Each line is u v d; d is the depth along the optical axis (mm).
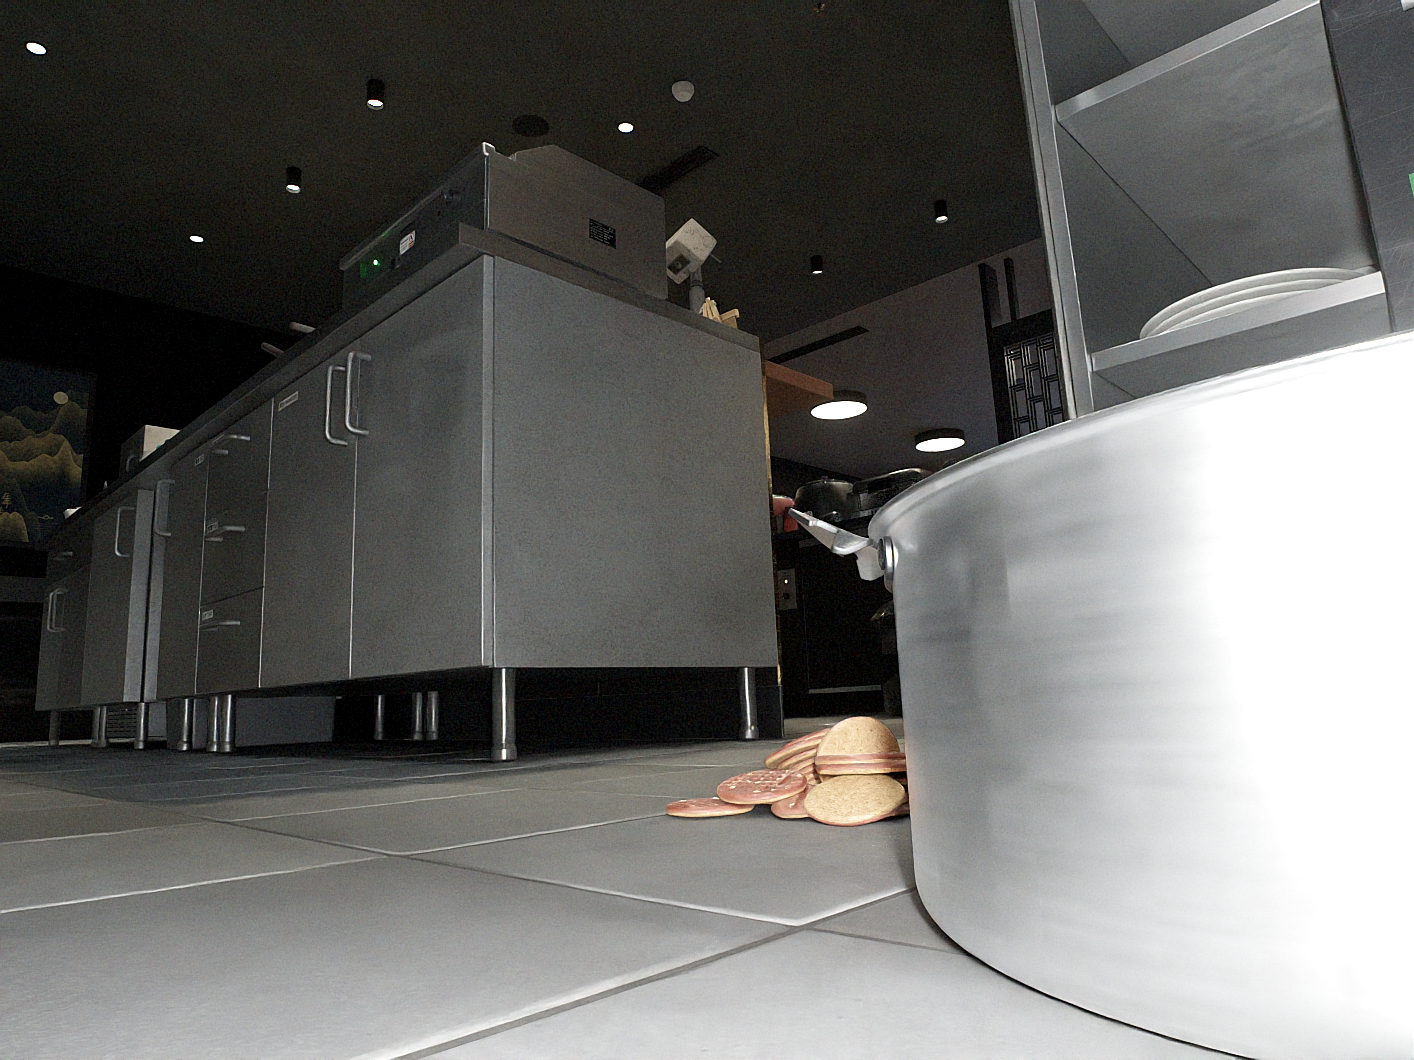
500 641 1454
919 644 290
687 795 822
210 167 4541
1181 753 193
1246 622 185
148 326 5911
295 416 2074
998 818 240
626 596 1664
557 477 1593
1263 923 177
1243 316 740
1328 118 878
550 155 1759
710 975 275
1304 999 170
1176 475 199
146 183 4639
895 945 298
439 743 2497
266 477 2162
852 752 696
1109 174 970
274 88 3991
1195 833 189
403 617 1617
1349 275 755
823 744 692
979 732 249
